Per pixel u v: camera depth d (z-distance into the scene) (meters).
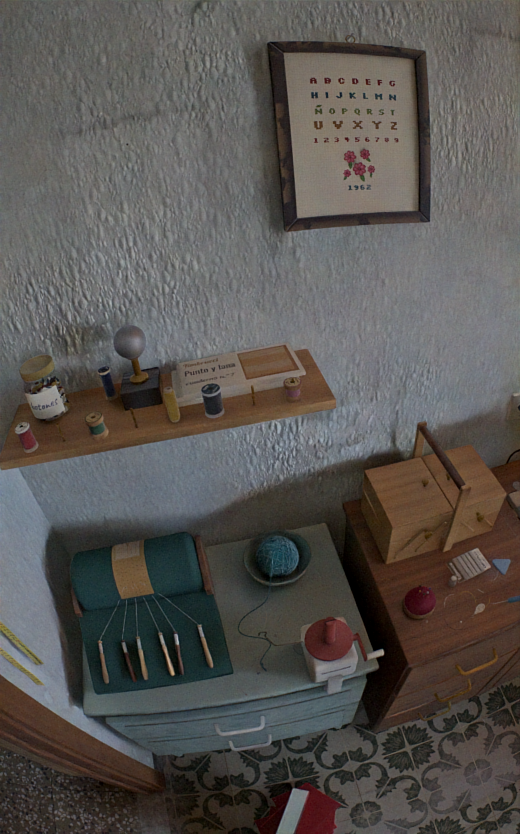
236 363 0.782
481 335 0.904
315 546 1.067
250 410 0.708
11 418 0.804
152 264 0.698
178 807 1.048
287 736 1.065
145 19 0.452
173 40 0.484
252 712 0.852
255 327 0.802
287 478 1.035
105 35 0.454
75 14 0.417
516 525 0.984
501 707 1.207
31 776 1.082
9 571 0.724
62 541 1.028
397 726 1.240
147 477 0.956
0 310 0.677
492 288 0.839
